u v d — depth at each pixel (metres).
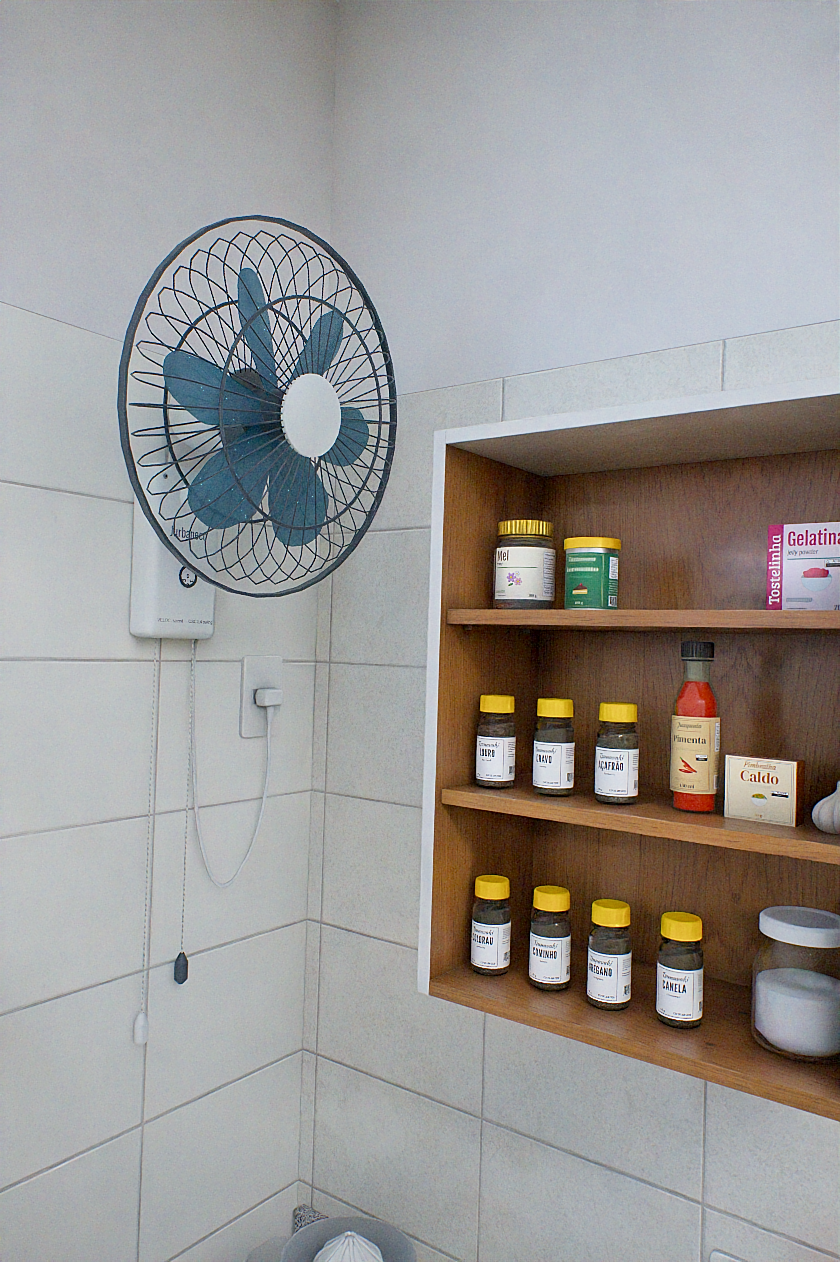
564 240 1.223
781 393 0.814
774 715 1.023
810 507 1.008
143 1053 1.206
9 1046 1.059
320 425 1.081
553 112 1.240
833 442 0.966
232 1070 1.329
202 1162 1.287
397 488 1.374
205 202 1.274
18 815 1.064
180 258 1.241
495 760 1.036
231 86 1.308
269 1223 1.391
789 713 1.013
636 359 1.155
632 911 1.112
